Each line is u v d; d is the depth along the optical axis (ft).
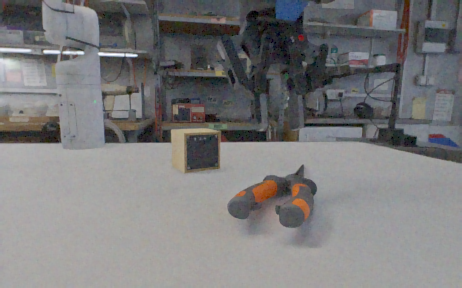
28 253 0.600
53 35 1.867
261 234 0.704
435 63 8.165
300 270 0.550
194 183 1.163
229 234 0.701
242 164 1.561
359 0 7.433
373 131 6.313
